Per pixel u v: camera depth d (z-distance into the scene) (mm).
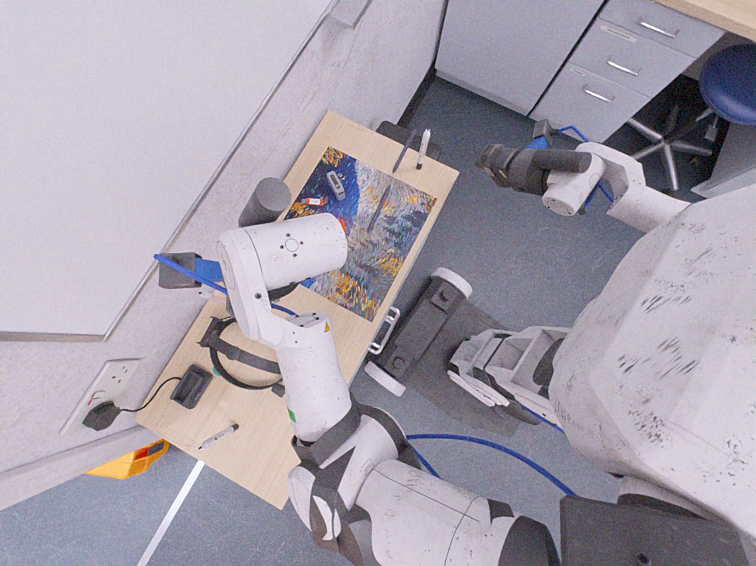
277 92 686
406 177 858
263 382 761
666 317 238
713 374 203
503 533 249
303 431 352
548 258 1644
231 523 1421
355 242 823
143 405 751
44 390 513
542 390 587
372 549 303
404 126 1778
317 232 332
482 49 1512
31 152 345
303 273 334
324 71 813
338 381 361
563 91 1504
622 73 1319
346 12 693
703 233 256
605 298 345
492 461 1468
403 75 1400
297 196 846
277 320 310
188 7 422
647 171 1734
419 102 1808
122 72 388
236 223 779
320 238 332
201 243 695
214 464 728
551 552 247
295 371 337
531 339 712
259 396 755
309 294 800
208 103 523
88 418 609
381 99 1291
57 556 1397
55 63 328
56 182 379
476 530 258
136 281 563
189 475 1456
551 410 560
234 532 1414
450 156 1749
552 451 1476
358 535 302
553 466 1464
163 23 403
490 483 1451
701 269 241
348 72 931
